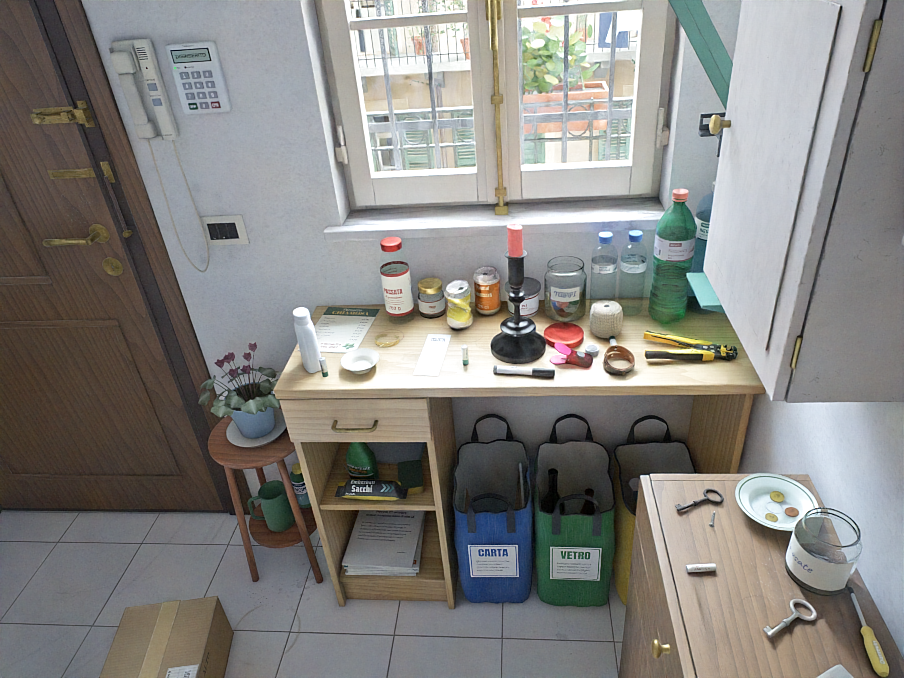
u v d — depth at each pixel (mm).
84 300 1823
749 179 884
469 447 1944
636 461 1918
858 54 607
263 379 1942
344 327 1669
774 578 968
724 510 1082
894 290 732
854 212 687
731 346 1452
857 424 988
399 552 1882
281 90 1479
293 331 1839
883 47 601
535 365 1470
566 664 1726
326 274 1730
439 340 1585
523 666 1731
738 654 876
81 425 2090
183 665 1623
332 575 1848
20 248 1748
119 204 1650
